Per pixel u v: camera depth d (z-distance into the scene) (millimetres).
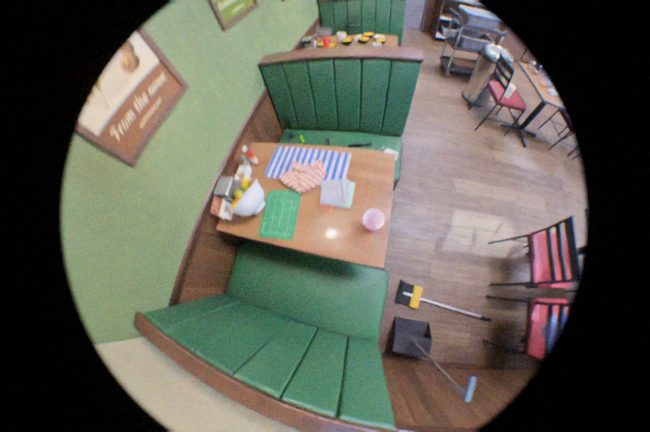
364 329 956
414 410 577
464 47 1719
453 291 1307
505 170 1564
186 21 523
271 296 1107
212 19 637
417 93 2130
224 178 959
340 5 1619
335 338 890
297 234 929
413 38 2741
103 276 456
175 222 779
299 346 749
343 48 962
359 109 1255
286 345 735
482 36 1639
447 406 588
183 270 835
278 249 1221
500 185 1523
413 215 1588
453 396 668
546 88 1019
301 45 1591
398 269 1453
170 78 576
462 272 1342
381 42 1433
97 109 352
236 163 1142
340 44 1594
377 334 945
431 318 1270
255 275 1172
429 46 2572
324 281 1089
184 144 749
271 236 946
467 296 1268
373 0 1486
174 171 729
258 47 1037
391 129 1332
